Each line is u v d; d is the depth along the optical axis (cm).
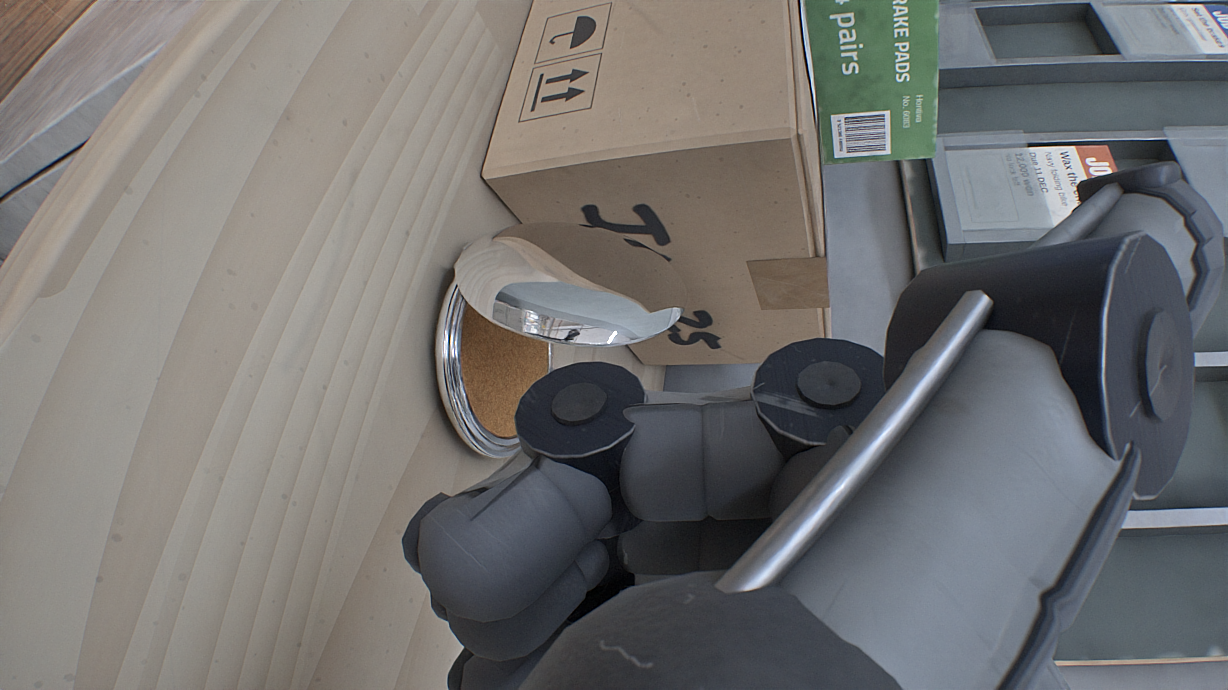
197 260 11.5
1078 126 40.1
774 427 5.6
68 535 8.6
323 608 14.4
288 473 13.7
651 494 5.9
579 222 24.1
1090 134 37.0
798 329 30.9
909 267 41.7
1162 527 24.7
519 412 6.4
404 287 18.1
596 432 6.0
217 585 11.5
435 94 19.4
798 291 27.0
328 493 14.9
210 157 11.7
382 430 17.0
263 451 13.1
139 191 10.1
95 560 9.0
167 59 11.3
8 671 7.2
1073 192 35.7
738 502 5.9
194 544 11.1
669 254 25.6
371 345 16.7
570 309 16.9
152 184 10.4
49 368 8.5
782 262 24.9
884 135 28.1
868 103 27.0
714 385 42.5
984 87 45.2
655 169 20.3
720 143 18.7
